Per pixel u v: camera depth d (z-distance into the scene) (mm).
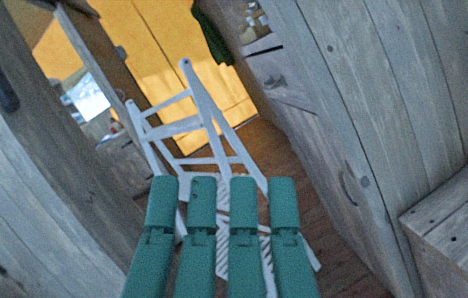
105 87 2184
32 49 3276
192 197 141
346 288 1043
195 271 112
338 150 463
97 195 1269
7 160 919
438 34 407
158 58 3615
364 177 448
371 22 386
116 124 3311
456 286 385
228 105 3921
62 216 1010
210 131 904
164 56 3621
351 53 394
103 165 1493
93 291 1115
